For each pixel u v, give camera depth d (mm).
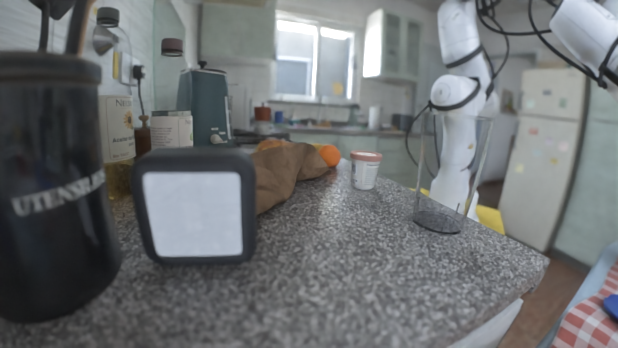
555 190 1410
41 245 88
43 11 123
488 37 2401
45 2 124
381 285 168
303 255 206
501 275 167
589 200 1173
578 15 178
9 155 71
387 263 196
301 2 2056
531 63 3404
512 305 174
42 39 125
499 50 2289
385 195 376
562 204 1396
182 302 136
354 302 150
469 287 158
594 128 1124
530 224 1615
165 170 145
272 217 279
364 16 2283
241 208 167
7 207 72
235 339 115
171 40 278
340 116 2488
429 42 2618
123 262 164
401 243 230
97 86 131
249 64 2040
